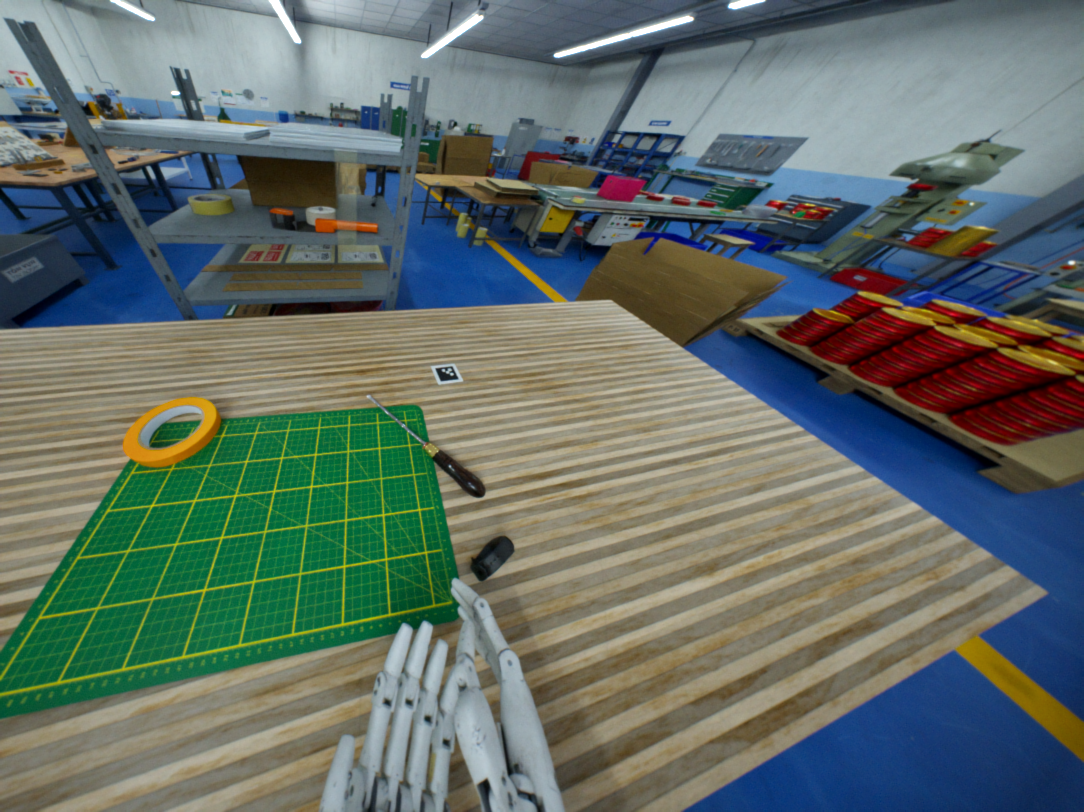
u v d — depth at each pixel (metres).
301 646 0.296
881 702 0.714
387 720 0.211
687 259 2.111
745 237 4.240
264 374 0.596
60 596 0.310
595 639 0.320
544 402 0.599
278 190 0.939
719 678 0.304
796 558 0.402
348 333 0.733
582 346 0.774
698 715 0.283
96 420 0.481
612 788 0.247
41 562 0.333
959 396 1.375
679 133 6.830
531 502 0.433
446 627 0.317
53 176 1.793
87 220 2.889
